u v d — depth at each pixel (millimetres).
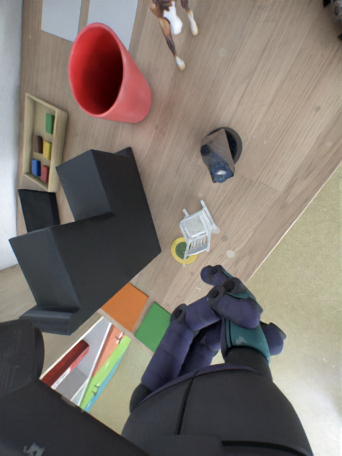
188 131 302
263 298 1248
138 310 463
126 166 322
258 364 51
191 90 284
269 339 61
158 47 285
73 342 527
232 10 239
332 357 1170
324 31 211
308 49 221
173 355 70
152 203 366
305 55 223
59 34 345
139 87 260
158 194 355
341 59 212
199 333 85
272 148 262
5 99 415
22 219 565
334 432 1306
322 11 208
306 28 217
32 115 416
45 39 362
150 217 368
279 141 257
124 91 233
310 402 1317
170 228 365
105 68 283
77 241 206
